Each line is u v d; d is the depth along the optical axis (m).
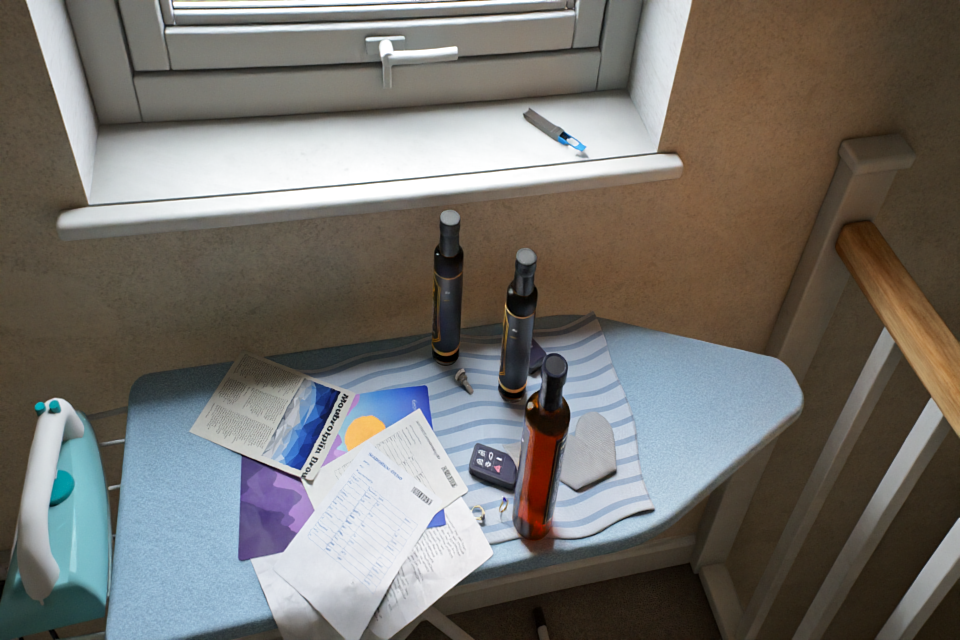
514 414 1.292
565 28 1.360
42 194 1.137
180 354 1.358
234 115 1.300
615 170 1.313
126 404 1.394
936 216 1.620
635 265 1.497
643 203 1.411
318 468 1.199
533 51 1.372
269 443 1.222
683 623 2.093
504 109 1.387
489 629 2.037
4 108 1.059
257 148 1.267
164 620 1.058
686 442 1.289
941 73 1.407
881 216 1.582
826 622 1.704
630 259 1.484
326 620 1.085
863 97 1.394
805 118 1.389
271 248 1.275
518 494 1.119
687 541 2.137
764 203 1.484
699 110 1.322
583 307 1.529
